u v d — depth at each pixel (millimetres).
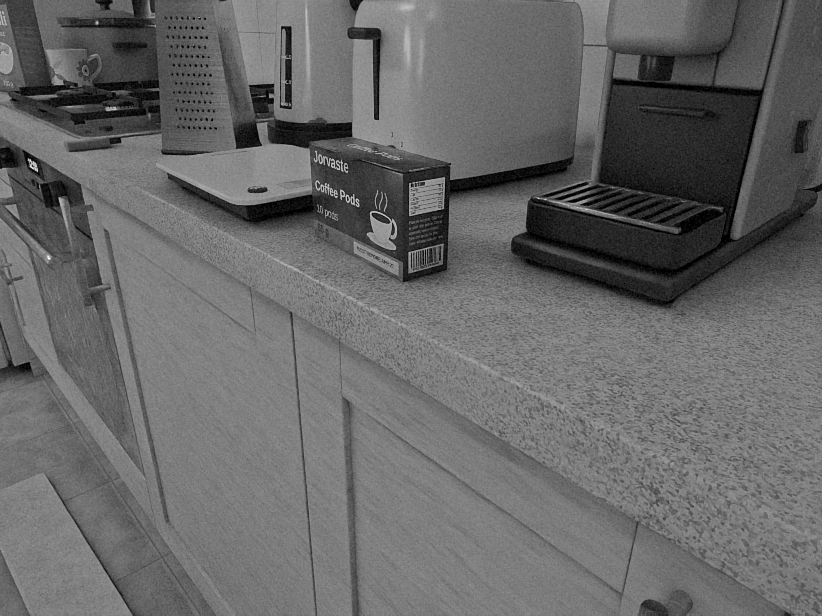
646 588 319
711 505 252
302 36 856
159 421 1002
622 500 286
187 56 792
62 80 1450
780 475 254
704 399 305
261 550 794
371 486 525
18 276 1623
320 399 536
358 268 462
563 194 461
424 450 437
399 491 492
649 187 492
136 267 861
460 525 441
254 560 827
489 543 421
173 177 668
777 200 498
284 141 907
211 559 997
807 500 241
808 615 234
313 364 527
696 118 452
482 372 334
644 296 419
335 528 587
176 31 783
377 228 446
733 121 435
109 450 1379
